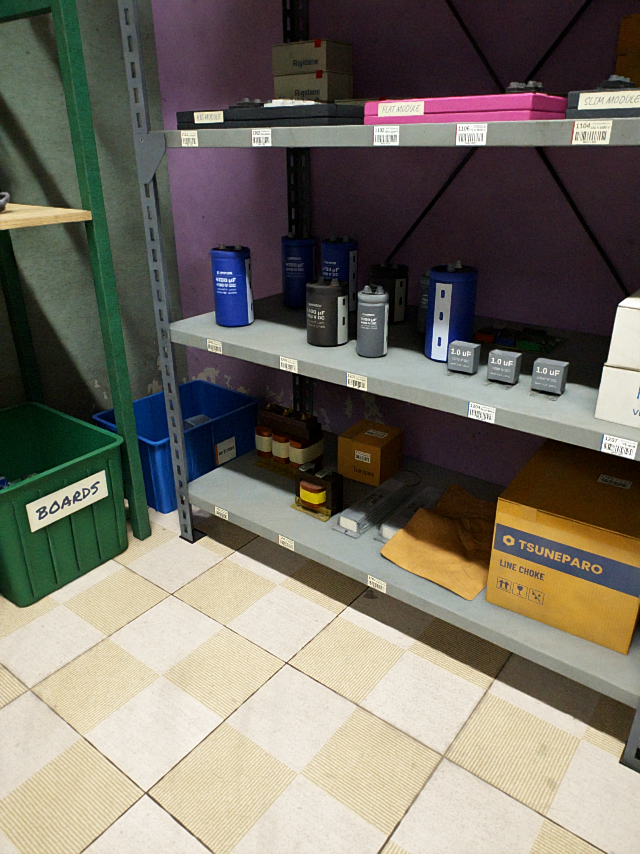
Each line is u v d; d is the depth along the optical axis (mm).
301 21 1346
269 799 877
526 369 997
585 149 1097
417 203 1322
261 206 1581
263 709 1016
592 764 921
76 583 1312
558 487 997
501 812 857
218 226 1695
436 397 913
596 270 1152
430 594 1071
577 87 1073
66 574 1296
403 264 1391
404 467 1487
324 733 974
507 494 979
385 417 1564
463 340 1013
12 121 1390
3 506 1138
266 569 1349
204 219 1718
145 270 1762
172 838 829
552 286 1210
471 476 1445
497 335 1147
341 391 1623
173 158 1713
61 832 838
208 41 1512
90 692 1051
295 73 1199
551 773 909
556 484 1006
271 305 1403
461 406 892
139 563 1372
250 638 1162
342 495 1302
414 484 1414
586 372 981
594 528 899
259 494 1380
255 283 1681
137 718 1002
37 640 1162
